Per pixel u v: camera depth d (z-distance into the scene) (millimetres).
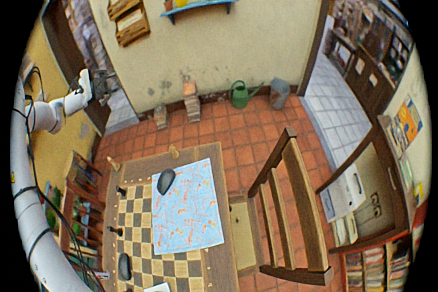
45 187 473
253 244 643
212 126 1621
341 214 783
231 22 1087
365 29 2527
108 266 350
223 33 1166
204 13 990
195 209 475
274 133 1518
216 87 1649
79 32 1078
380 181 506
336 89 1931
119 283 325
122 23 785
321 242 230
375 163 574
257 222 691
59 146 791
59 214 109
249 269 581
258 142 1477
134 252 397
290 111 1666
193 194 501
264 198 573
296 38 1204
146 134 1659
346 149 1330
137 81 1334
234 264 382
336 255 817
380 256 287
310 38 1177
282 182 1251
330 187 955
